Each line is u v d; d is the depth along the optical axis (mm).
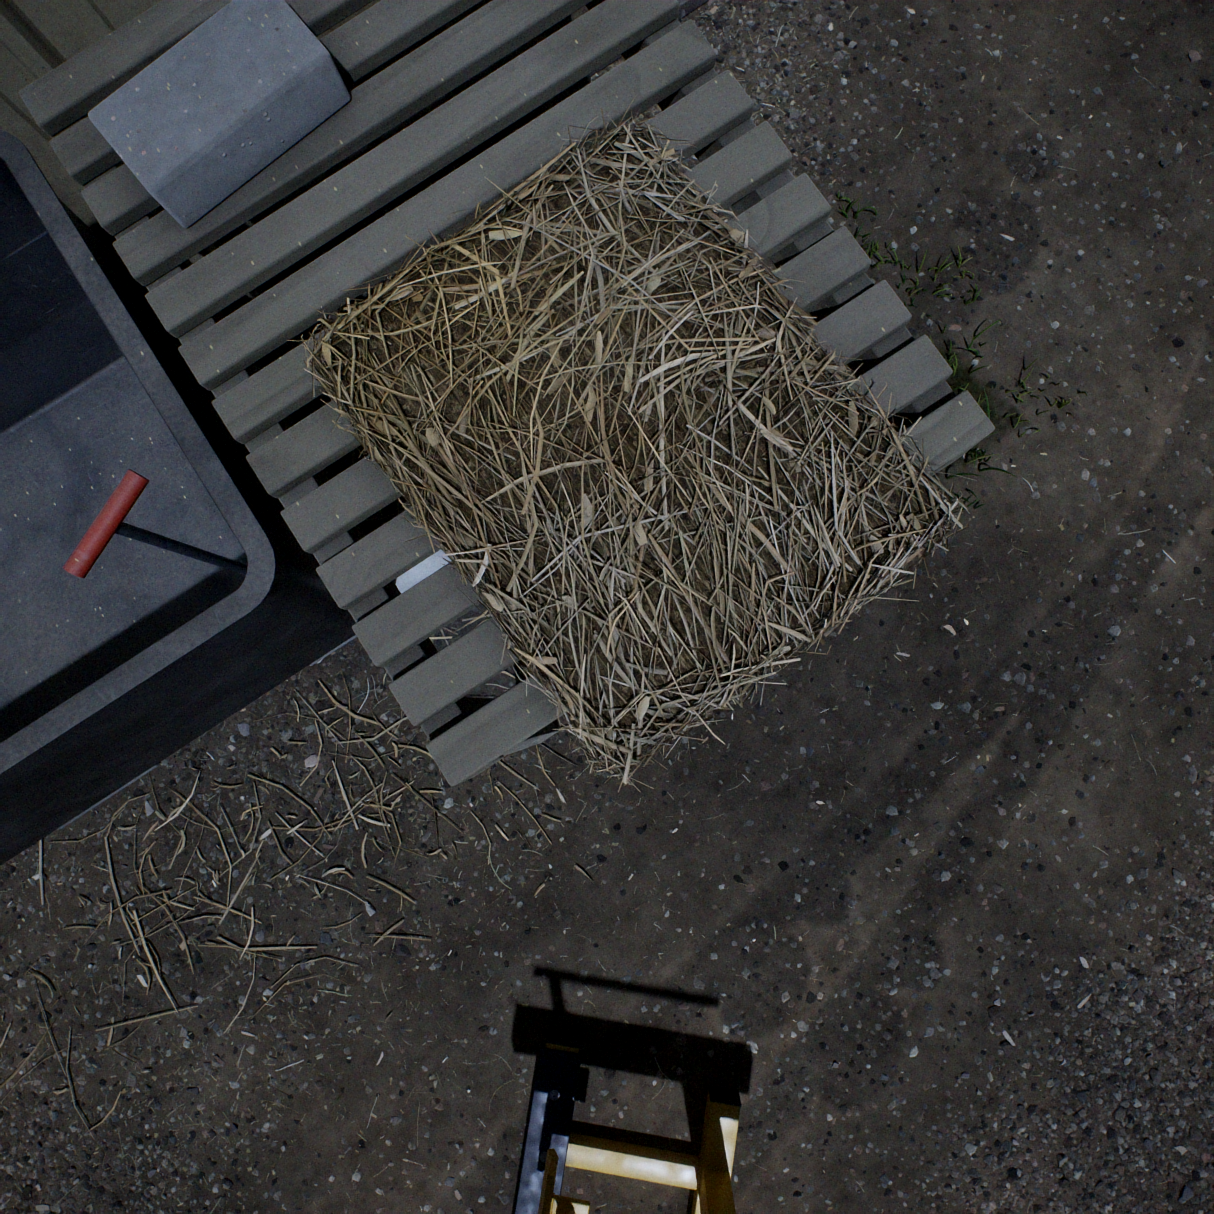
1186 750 1297
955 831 1299
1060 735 1307
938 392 756
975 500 1349
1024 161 1402
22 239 926
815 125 1424
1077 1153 1245
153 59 809
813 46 1439
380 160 782
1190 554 1326
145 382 791
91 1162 1308
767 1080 1275
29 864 1358
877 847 1301
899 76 1427
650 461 681
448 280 710
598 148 710
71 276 1000
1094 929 1276
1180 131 1395
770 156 765
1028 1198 1242
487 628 733
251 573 768
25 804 951
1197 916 1272
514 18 790
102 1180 1305
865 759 1316
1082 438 1351
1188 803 1289
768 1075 1275
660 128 773
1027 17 1427
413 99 787
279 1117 1302
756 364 689
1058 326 1371
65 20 925
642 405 668
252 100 728
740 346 681
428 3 796
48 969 1340
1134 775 1296
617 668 665
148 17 807
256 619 842
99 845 1356
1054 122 1406
